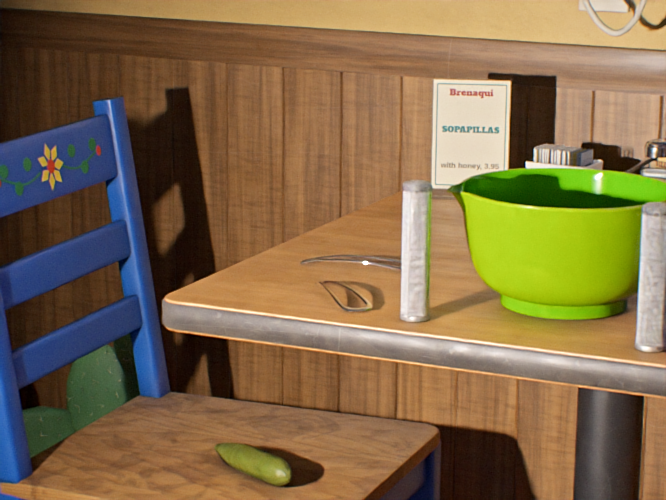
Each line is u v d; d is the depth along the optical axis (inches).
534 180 77.94
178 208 112.37
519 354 68.98
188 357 114.25
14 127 116.53
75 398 110.92
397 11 103.52
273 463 86.33
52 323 118.33
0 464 88.00
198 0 108.97
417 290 71.85
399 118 104.67
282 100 107.76
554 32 99.73
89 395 110.59
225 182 110.54
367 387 109.11
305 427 96.22
